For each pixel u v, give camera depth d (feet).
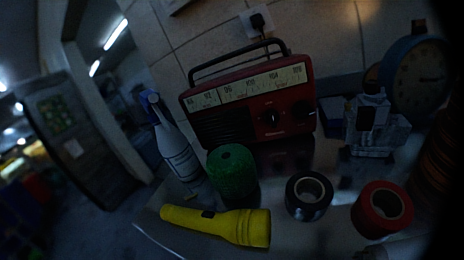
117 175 4.707
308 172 0.447
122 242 2.753
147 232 0.551
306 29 0.793
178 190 0.790
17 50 3.670
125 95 18.014
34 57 5.342
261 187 0.569
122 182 4.807
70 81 3.662
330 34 0.701
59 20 2.281
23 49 4.019
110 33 7.549
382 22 0.362
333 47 0.740
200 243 0.429
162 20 1.323
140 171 4.960
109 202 4.101
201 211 0.495
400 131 0.201
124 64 14.974
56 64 3.875
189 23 1.230
